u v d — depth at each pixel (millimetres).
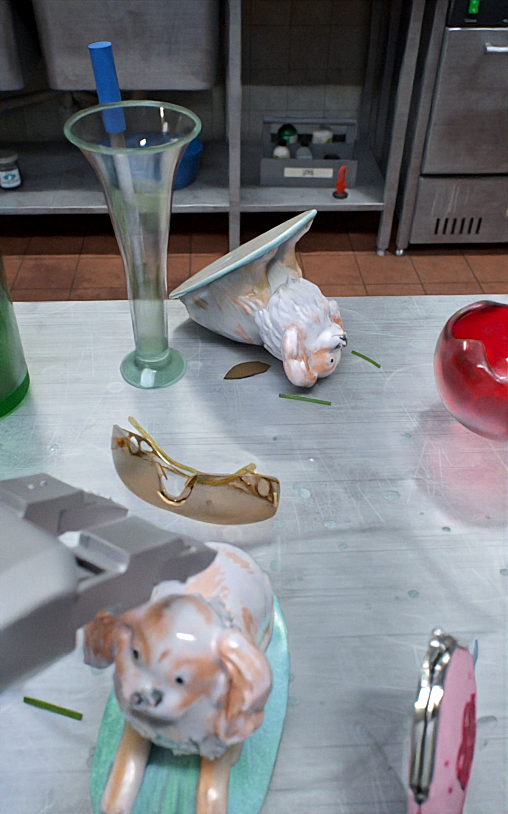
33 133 2863
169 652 310
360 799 388
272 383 656
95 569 279
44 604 234
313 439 601
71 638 248
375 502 549
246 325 646
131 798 374
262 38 2691
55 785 390
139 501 546
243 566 418
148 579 284
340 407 632
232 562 413
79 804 383
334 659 450
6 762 399
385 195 2463
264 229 2744
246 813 374
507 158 2375
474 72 2199
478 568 504
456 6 2082
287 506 544
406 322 734
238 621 379
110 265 2523
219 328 675
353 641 459
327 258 2584
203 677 314
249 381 657
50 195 2487
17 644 228
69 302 752
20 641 229
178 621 315
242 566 417
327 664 447
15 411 621
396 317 740
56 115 2824
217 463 578
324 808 384
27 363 672
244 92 2808
